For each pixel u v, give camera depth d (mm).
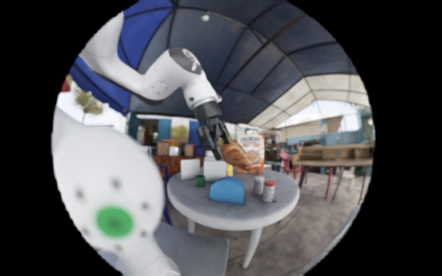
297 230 385
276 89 1875
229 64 1397
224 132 286
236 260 287
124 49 478
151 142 6108
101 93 823
